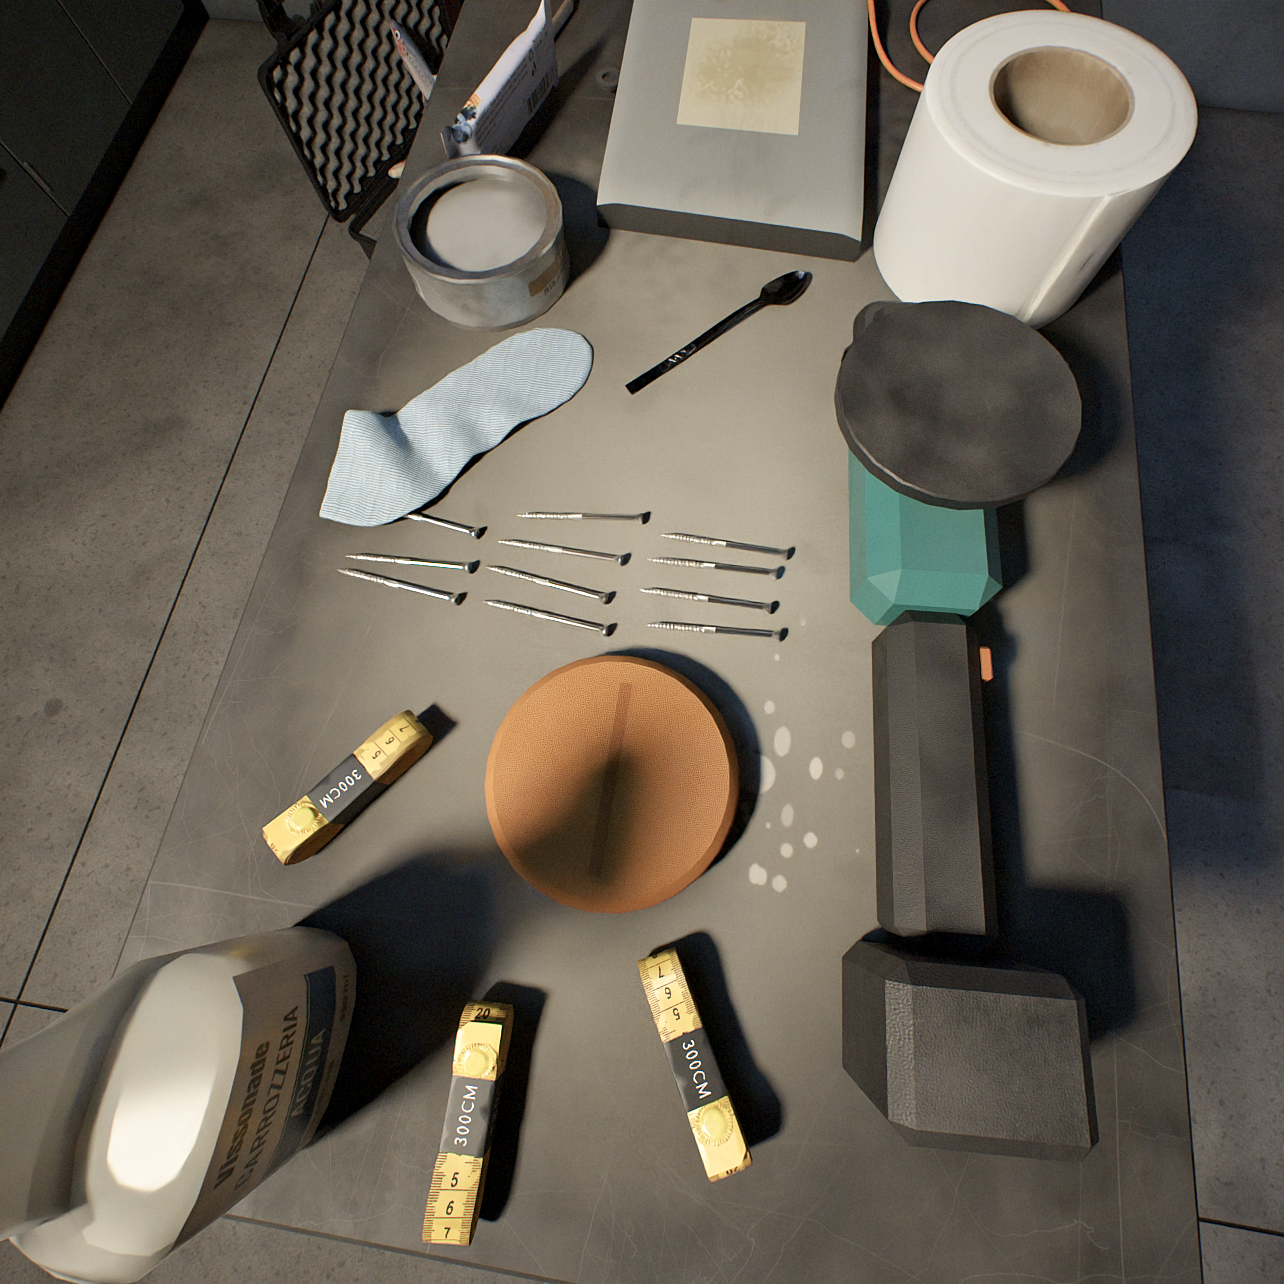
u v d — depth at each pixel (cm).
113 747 123.6
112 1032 21.2
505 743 35.7
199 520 137.8
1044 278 42.0
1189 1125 32.4
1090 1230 31.1
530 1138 32.5
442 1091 33.2
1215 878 114.1
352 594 41.4
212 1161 23.6
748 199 47.5
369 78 133.5
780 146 48.9
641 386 45.6
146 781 121.6
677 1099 32.9
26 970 112.2
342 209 140.8
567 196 51.2
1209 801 118.0
